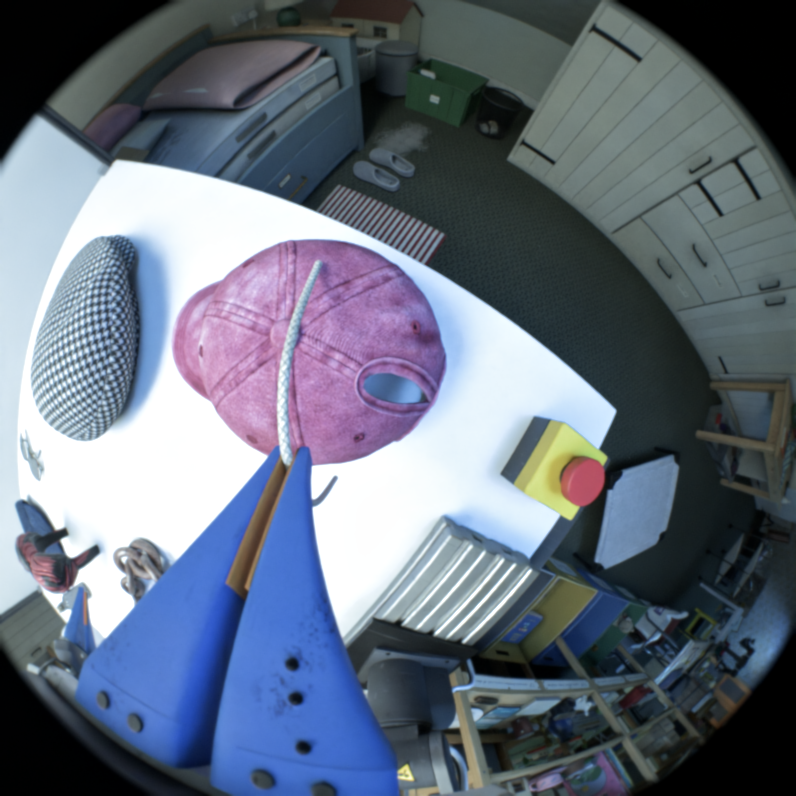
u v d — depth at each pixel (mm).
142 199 220
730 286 628
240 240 234
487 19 461
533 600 963
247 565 63
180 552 255
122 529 251
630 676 673
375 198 1094
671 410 1220
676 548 1317
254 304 131
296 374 136
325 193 1084
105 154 172
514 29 470
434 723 149
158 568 235
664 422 1223
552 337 1164
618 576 1293
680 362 1202
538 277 1143
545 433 220
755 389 784
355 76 583
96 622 265
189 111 464
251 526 69
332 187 1082
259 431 149
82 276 148
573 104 529
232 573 55
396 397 250
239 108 481
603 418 259
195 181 223
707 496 1301
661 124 331
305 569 58
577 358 1175
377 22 578
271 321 131
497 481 259
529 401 254
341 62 511
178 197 224
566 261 1140
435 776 78
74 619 120
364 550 260
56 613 648
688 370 1209
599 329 1169
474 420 254
